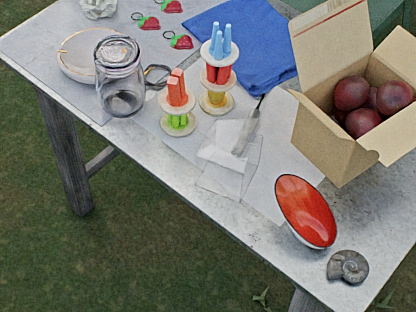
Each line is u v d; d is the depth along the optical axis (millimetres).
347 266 1122
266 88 1403
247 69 1424
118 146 1297
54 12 1541
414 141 1114
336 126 1119
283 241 1170
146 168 1266
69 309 1829
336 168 1214
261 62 1441
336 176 1228
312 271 1134
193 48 1475
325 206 1166
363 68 1287
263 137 1320
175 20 1534
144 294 1862
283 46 1475
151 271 1908
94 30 1457
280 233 1180
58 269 1905
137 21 1528
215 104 1359
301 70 1164
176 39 1477
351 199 1230
